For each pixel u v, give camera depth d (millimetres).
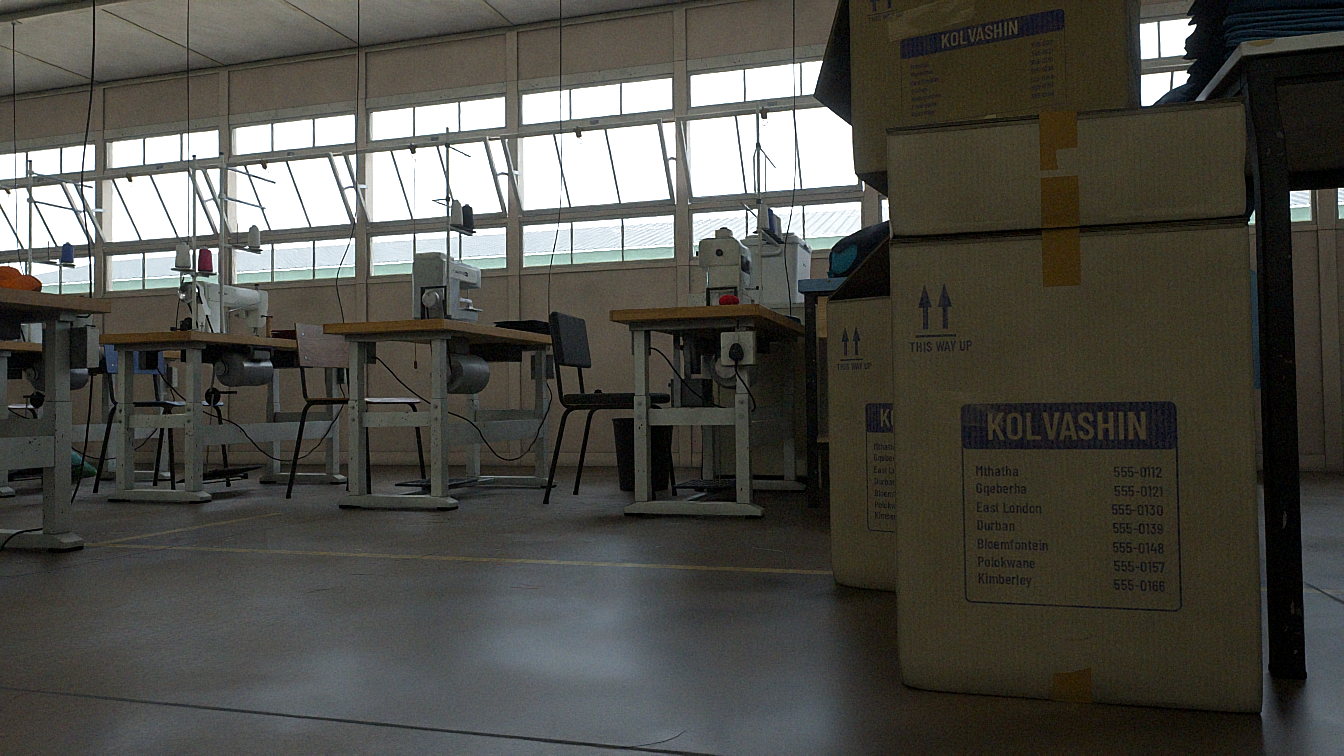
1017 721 1222
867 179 1709
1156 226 1282
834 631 1712
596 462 6287
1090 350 1299
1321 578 2142
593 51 6378
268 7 6188
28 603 2058
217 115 7249
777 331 4086
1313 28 1578
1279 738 1149
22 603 2059
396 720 1259
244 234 7128
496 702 1329
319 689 1402
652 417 3509
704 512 3415
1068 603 1300
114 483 5391
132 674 1495
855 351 2114
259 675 1479
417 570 2405
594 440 6308
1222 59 1655
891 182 1373
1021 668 1315
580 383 4308
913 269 1370
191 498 4183
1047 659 1305
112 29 6512
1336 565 2301
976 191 1341
